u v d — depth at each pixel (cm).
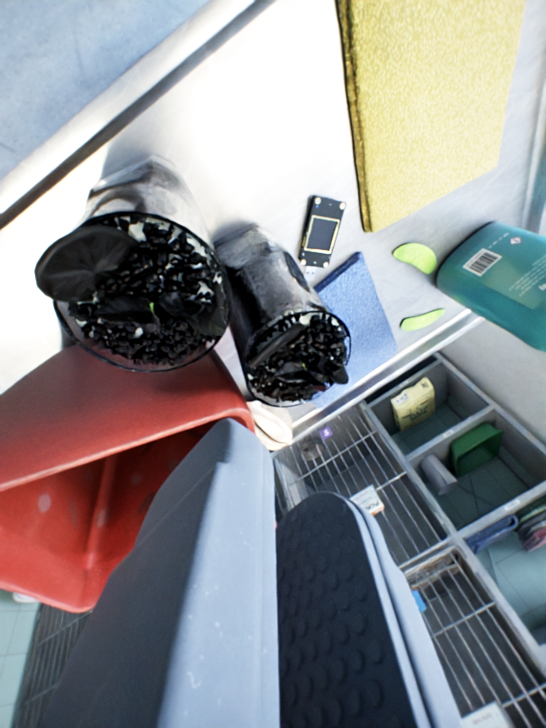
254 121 21.9
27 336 25.9
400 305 39.0
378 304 35.8
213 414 16.0
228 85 20.2
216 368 19.5
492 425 161.8
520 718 121.8
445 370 182.5
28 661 165.6
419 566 109.2
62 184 20.5
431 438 201.4
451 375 190.6
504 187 33.0
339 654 5.2
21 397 19.7
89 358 23.8
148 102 19.4
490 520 124.4
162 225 11.0
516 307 29.2
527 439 135.0
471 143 27.2
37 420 17.4
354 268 31.4
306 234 27.7
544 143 30.6
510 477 169.6
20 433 16.6
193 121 20.8
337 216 27.6
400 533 177.0
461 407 203.6
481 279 32.3
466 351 156.0
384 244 32.4
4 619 169.3
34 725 154.7
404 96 23.0
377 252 32.7
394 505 186.8
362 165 25.8
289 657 5.9
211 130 21.4
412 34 20.8
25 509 21.7
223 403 16.6
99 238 9.6
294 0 18.8
